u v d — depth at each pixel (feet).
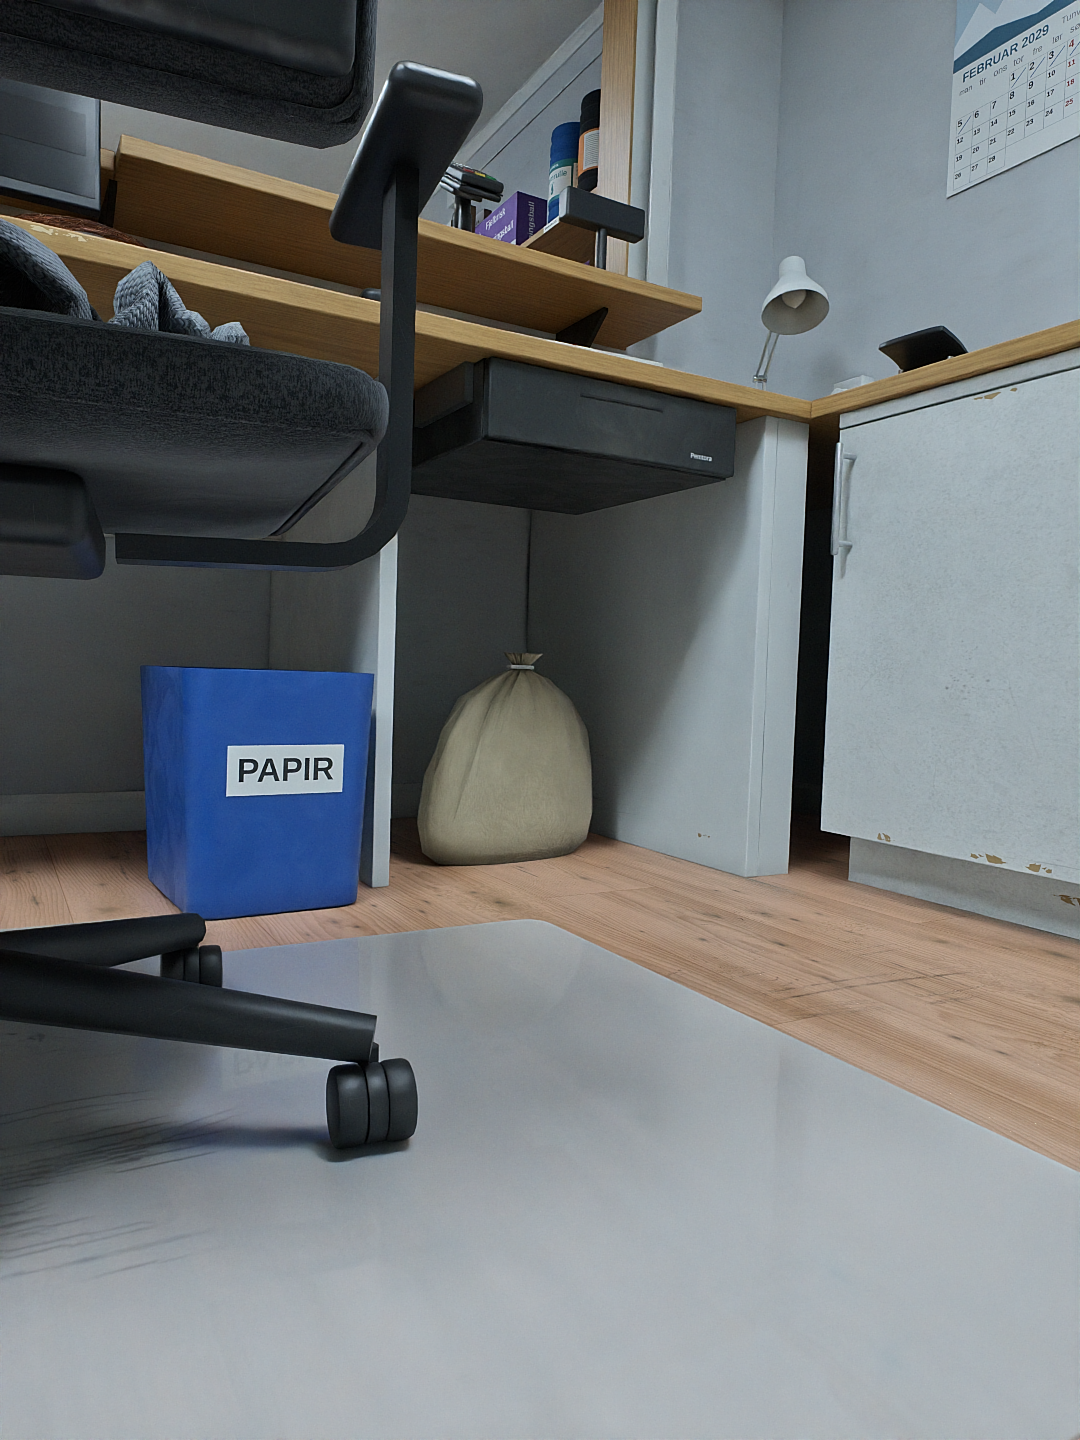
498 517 6.855
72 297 1.633
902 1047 2.713
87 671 5.613
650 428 4.474
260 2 1.304
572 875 4.889
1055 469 3.823
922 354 4.693
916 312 6.710
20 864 4.713
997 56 6.165
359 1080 1.997
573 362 4.214
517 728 5.129
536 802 5.180
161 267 3.378
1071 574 3.765
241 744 3.778
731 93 7.632
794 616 5.031
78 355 1.396
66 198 4.473
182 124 12.457
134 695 5.745
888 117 6.923
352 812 4.059
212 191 5.056
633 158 7.197
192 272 3.429
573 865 5.147
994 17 6.184
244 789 3.800
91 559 1.970
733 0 7.586
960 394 4.195
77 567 2.017
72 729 5.592
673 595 5.499
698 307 6.468
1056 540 3.818
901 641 4.459
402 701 6.583
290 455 1.627
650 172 7.264
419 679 6.635
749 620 4.954
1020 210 6.040
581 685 6.338
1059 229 5.821
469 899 4.301
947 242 6.496
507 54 10.827
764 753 4.987
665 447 4.522
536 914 4.073
